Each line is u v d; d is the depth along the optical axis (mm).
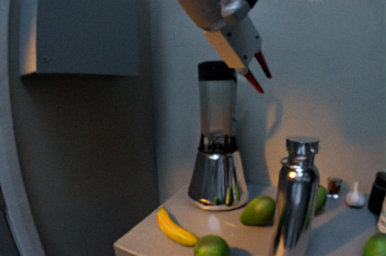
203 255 334
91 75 540
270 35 644
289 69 641
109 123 665
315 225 476
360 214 487
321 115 625
